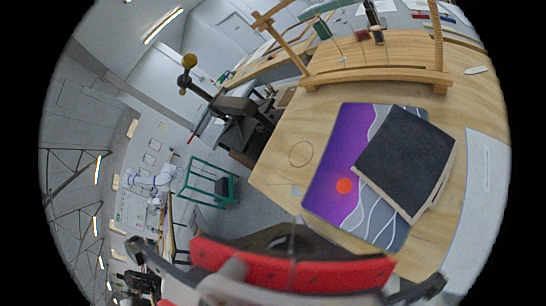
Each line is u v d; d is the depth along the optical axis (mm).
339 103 327
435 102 146
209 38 2962
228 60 3874
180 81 450
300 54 631
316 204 261
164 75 2265
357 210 204
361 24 397
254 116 492
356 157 245
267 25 244
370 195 199
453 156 97
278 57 806
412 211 132
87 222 2341
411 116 170
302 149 349
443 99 129
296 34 839
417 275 78
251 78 1149
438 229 90
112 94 1380
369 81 285
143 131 2286
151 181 1161
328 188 259
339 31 485
